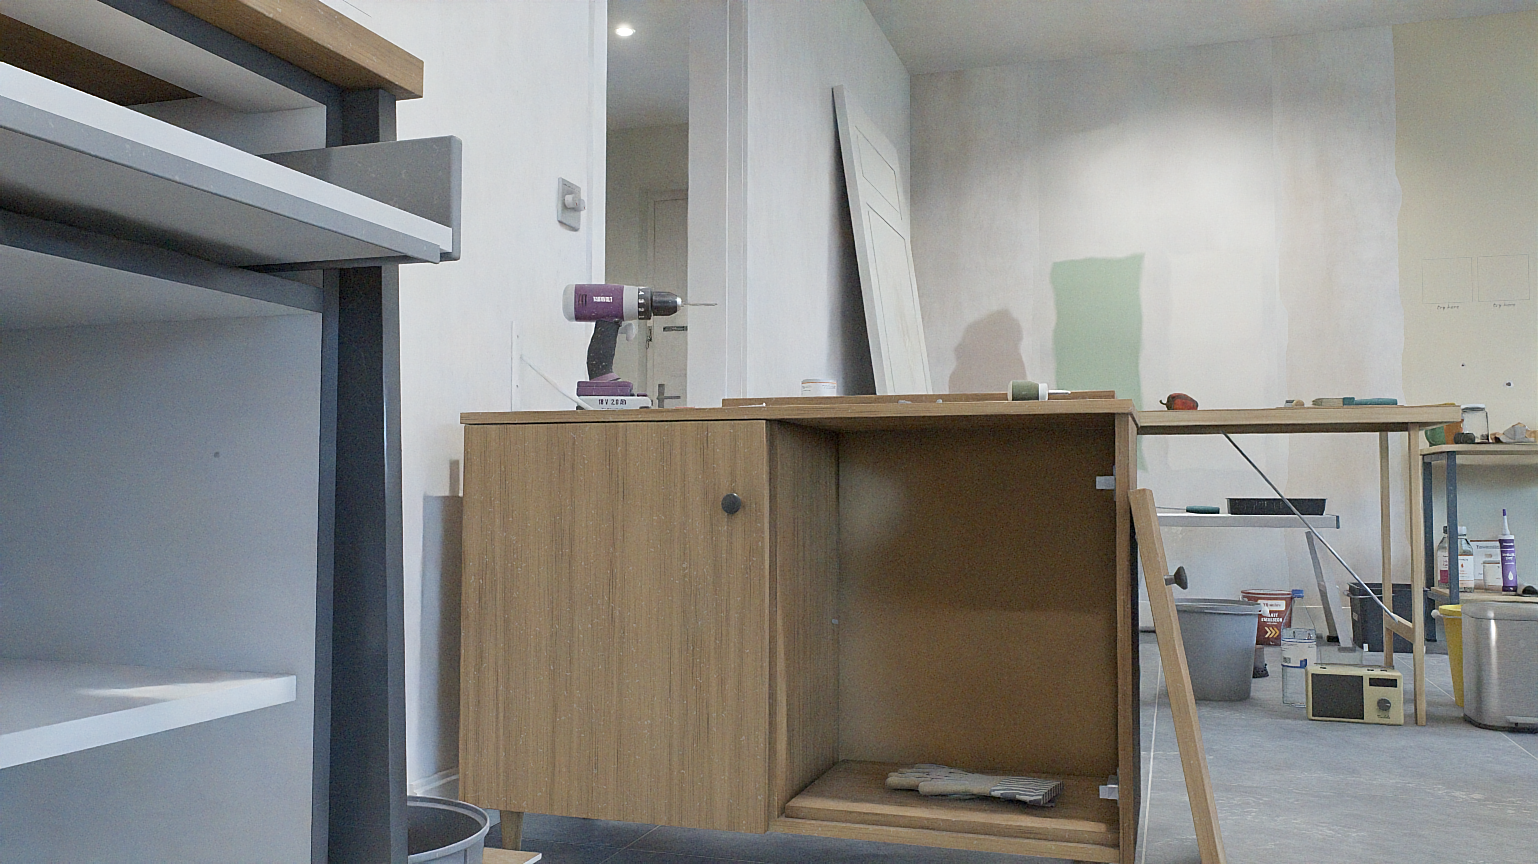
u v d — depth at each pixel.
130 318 0.918
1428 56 5.077
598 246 2.571
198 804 0.903
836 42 4.492
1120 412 1.631
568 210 2.456
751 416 1.791
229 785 0.895
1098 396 1.792
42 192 0.674
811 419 1.801
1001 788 1.793
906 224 5.211
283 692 0.867
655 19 4.778
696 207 3.521
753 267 3.523
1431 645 4.778
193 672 0.890
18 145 0.583
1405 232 5.072
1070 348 5.468
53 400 0.964
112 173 0.634
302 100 0.885
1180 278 5.338
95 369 0.952
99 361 0.952
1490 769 2.606
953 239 5.655
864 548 2.114
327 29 0.833
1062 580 2.009
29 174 0.636
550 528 1.883
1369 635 4.570
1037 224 5.540
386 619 0.906
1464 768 2.615
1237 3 4.909
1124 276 5.411
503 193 2.235
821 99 4.288
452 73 2.081
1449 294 5.011
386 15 1.907
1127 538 1.643
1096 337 5.435
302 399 0.891
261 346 0.905
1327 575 4.599
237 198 0.645
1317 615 5.089
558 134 2.439
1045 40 5.314
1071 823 1.692
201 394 0.920
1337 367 5.127
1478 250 4.986
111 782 0.928
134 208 0.712
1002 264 5.580
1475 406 4.719
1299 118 5.220
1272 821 2.185
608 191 6.222
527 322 2.312
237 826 0.891
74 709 0.736
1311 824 2.165
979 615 2.048
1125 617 1.639
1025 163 5.570
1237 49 5.310
